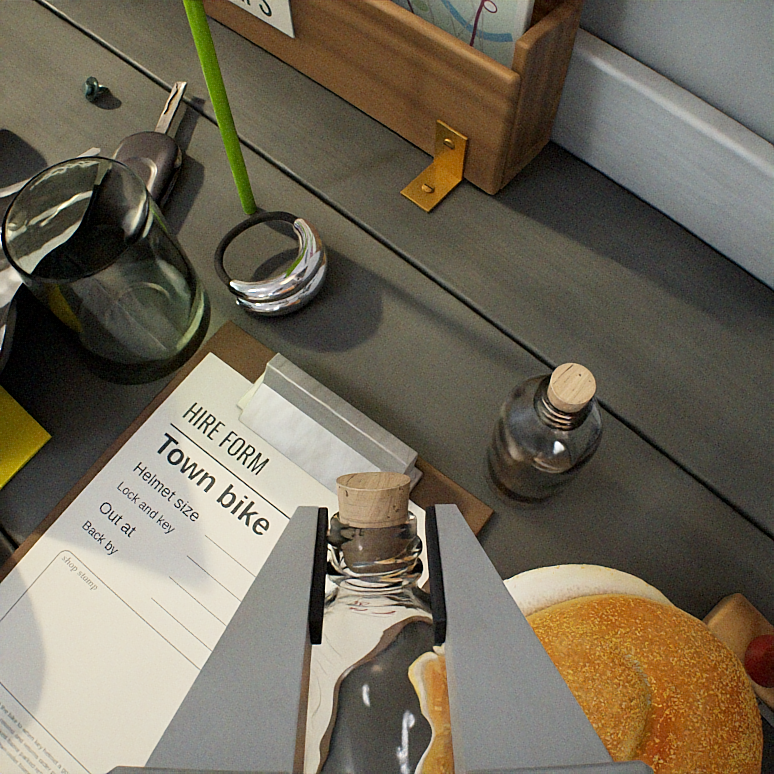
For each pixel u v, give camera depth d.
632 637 0.220
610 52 0.348
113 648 0.306
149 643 0.307
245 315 0.373
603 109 0.366
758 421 0.345
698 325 0.366
